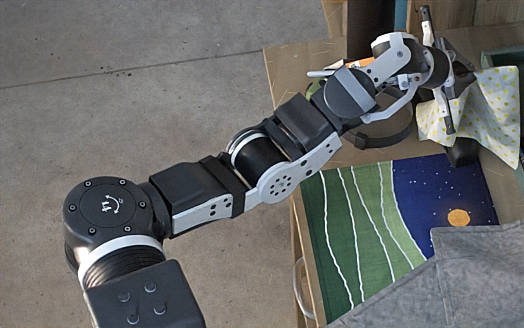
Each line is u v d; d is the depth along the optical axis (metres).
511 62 1.887
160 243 1.432
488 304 1.610
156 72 3.118
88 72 3.130
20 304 2.704
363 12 1.765
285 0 3.257
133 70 3.126
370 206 1.748
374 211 1.742
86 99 3.073
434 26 1.947
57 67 3.147
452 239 1.696
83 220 1.339
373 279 1.672
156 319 1.236
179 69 3.120
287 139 1.478
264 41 3.167
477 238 1.699
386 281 1.669
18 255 2.786
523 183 1.731
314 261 1.698
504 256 1.662
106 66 3.140
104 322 1.237
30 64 3.159
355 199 1.757
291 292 2.693
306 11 3.228
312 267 1.692
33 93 3.095
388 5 1.760
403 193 1.759
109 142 2.982
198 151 2.951
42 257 2.780
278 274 2.723
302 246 1.715
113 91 3.085
